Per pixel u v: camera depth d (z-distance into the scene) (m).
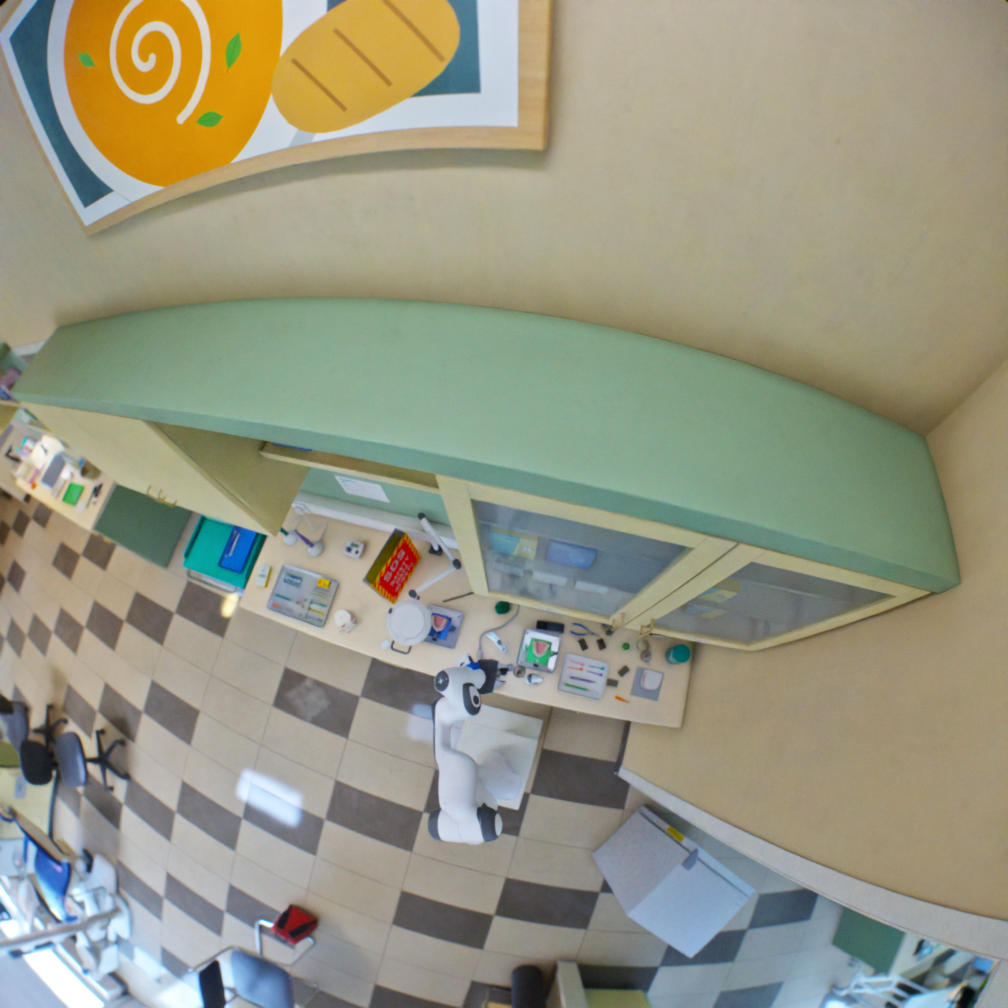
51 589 2.630
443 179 0.461
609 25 0.218
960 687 0.375
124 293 0.729
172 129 0.320
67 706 2.150
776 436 0.551
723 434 0.550
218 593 2.689
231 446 0.995
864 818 0.466
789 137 0.272
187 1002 1.040
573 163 0.406
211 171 0.415
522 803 2.125
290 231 0.570
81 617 2.532
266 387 0.603
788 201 0.350
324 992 1.390
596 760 2.232
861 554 0.467
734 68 0.222
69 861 1.165
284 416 0.572
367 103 0.333
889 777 0.457
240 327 0.689
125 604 2.615
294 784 2.128
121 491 2.194
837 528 0.483
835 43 0.130
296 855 1.904
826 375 0.573
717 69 0.231
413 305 0.682
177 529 2.848
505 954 1.641
